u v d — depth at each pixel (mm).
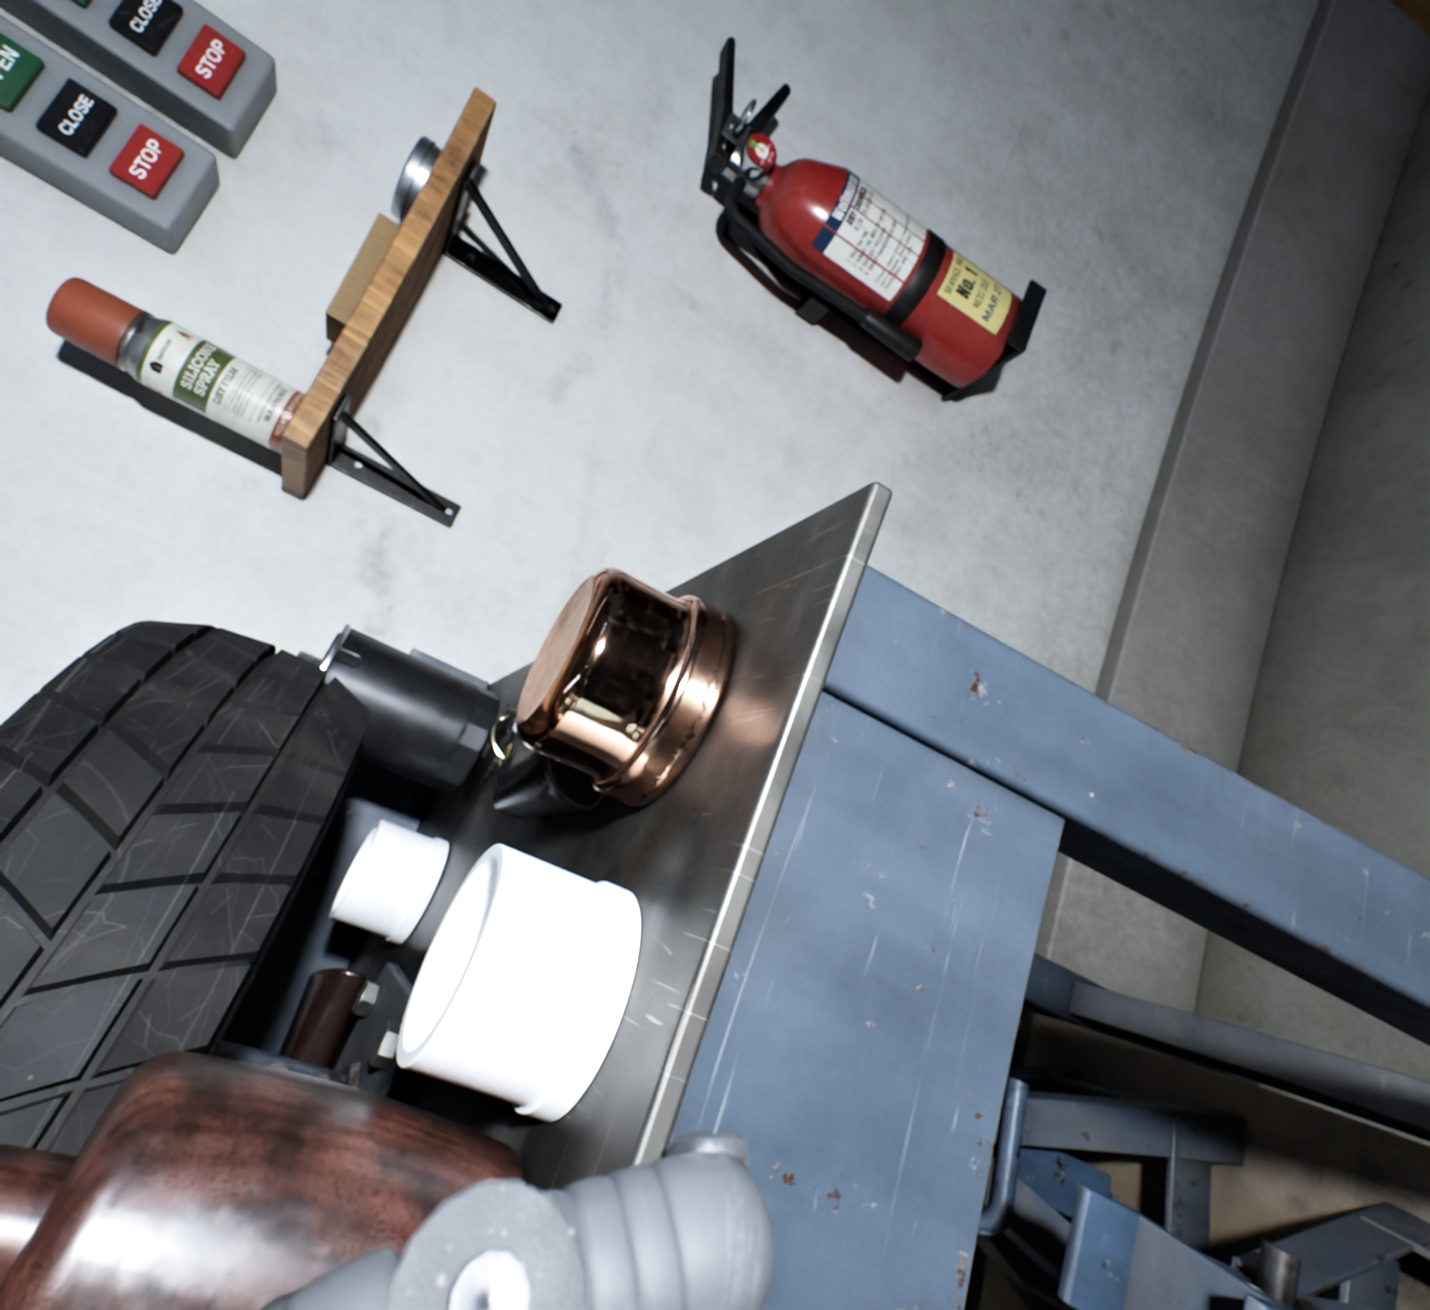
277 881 355
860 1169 279
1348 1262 591
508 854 286
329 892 755
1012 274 1212
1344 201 1425
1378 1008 403
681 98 1055
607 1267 90
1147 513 1240
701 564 983
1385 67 1488
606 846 350
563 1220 91
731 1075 267
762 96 1098
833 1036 281
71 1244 218
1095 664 1174
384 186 911
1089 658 1172
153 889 328
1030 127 1255
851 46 1158
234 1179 234
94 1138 234
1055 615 1162
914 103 1185
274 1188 236
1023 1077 855
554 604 913
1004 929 311
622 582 319
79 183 785
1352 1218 654
